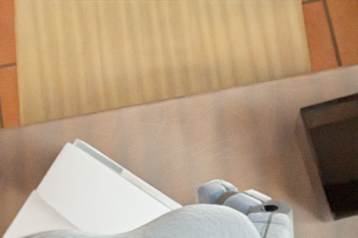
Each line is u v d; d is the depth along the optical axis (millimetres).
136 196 373
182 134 495
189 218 171
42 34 847
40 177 506
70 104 820
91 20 841
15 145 515
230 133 490
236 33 806
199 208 176
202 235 168
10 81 1342
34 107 827
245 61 797
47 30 847
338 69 488
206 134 493
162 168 492
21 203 504
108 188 383
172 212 175
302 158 478
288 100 488
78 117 512
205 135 493
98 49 830
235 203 236
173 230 167
